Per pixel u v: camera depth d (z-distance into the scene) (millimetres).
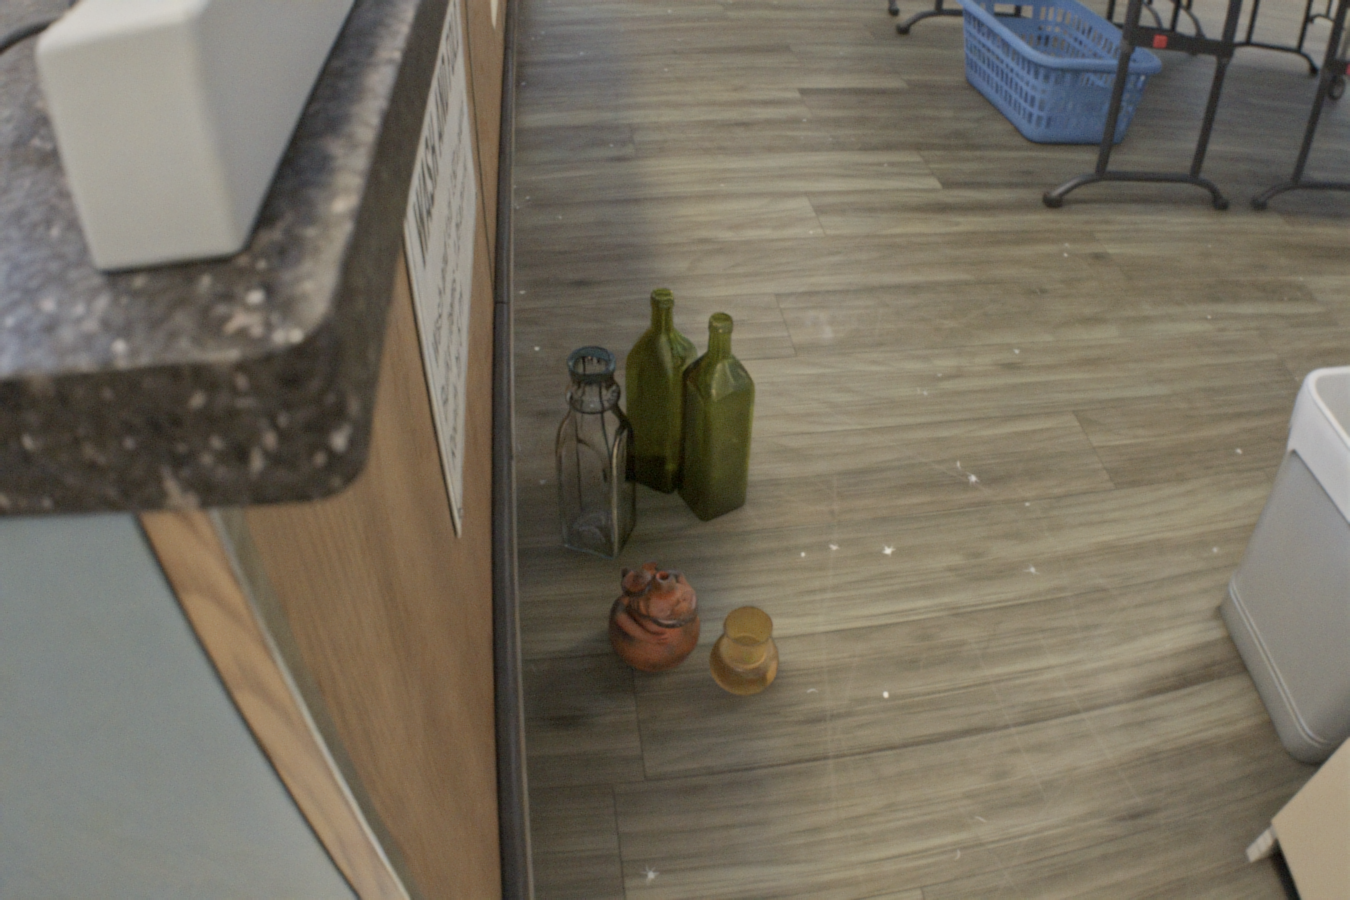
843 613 1250
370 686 326
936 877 967
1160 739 1077
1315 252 1966
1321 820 787
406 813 356
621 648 1145
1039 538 1338
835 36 2783
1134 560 1300
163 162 167
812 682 1171
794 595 1273
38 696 228
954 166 2168
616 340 1673
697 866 990
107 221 172
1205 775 1030
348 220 193
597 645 1215
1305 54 2919
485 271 1052
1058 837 991
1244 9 3509
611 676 1180
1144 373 1616
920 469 1444
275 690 234
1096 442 1485
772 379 1598
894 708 1139
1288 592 1043
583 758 1093
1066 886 943
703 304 1750
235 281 177
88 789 263
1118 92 1867
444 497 582
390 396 423
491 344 1077
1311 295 1826
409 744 383
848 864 986
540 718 1133
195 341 163
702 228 1942
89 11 156
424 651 451
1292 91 2785
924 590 1275
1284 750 1040
